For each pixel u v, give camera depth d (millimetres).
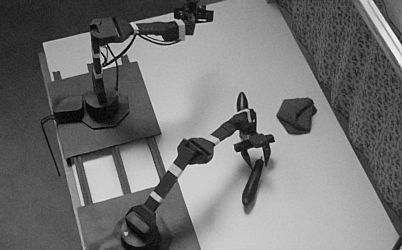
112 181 2439
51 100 2606
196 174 2455
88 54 2787
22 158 3558
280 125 2579
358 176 2448
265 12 2921
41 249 3260
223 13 2918
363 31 2221
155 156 2464
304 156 2498
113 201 2352
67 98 2544
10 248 3263
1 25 4107
